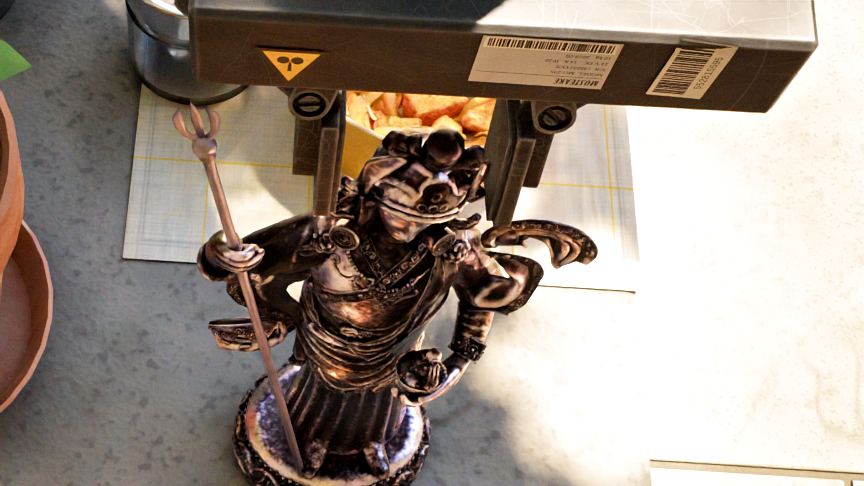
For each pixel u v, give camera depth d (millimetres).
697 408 1551
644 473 599
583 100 271
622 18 251
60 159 663
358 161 638
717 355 1582
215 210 651
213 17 252
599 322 632
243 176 660
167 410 605
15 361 608
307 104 359
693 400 1555
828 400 1561
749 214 1671
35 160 662
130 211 649
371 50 259
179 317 626
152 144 666
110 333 621
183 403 607
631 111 1735
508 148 365
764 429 1542
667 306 1609
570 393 615
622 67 259
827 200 1684
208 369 615
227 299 631
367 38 255
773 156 1711
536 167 381
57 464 592
